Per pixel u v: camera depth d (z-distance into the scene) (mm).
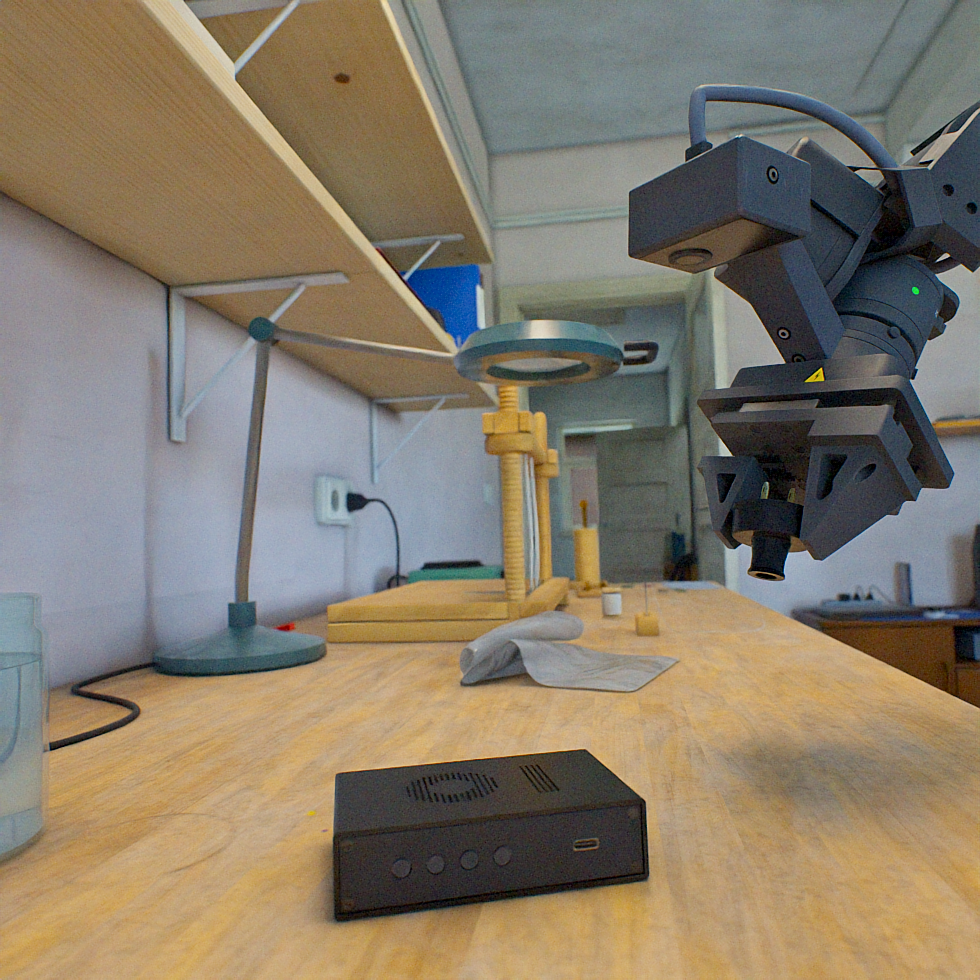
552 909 236
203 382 925
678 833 292
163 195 633
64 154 562
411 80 1039
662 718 470
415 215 1473
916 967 199
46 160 570
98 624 717
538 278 3457
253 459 765
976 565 2904
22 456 633
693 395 3176
